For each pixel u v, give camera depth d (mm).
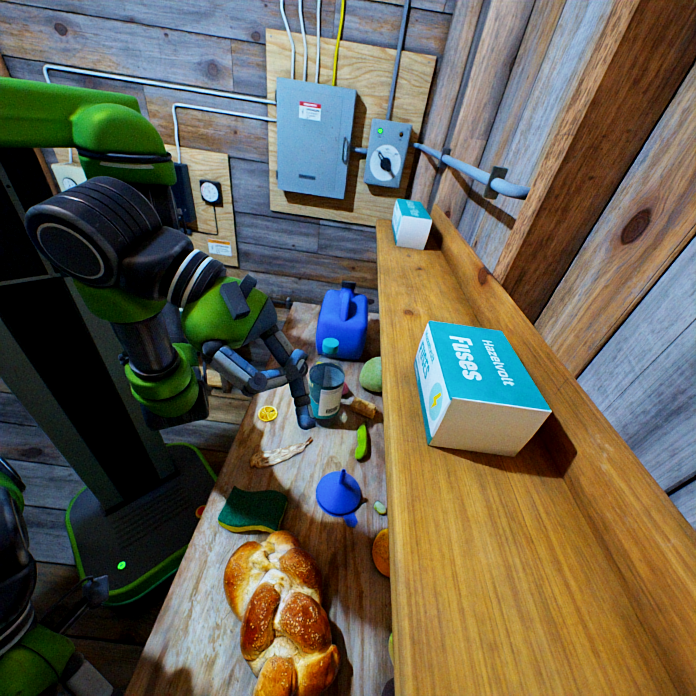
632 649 197
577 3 537
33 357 715
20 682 237
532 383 291
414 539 233
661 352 314
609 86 337
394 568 218
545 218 423
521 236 444
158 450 1127
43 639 259
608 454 249
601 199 405
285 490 614
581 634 200
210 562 504
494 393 272
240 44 1222
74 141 494
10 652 245
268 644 400
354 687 413
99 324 775
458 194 938
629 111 349
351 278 1800
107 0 1170
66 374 782
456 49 1150
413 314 514
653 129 358
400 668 178
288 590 446
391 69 1219
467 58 1165
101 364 828
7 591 246
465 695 171
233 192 1558
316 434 731
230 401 1929
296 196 1531
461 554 229
